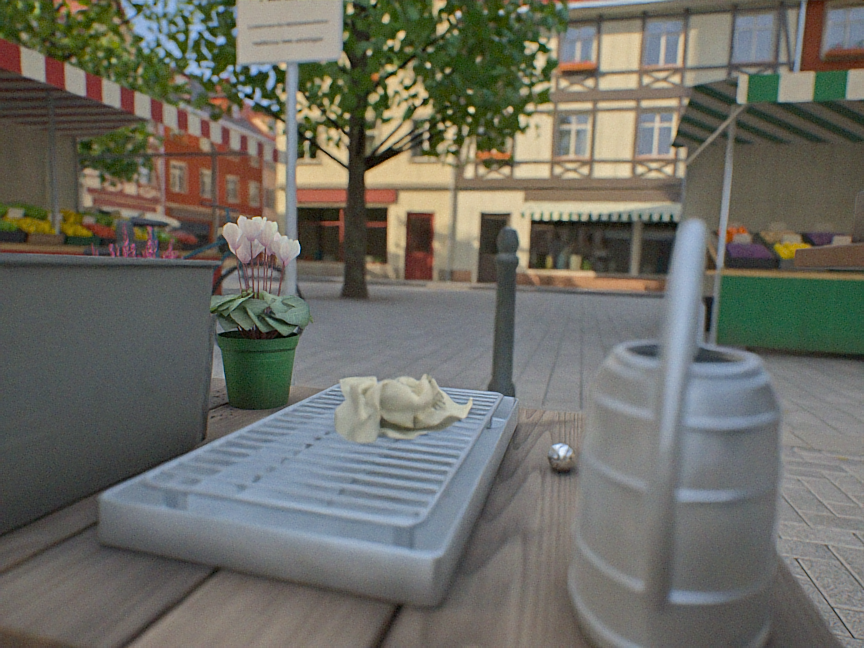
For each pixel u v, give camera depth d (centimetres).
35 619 31.1
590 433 32.0
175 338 54.3
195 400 58.4
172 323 53.7
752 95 414.0
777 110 638.7
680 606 27.1
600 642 29.8
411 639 30.6
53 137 542.1
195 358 57.6
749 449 27.1
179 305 54.3
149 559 37.7
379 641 31.4
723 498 26.5
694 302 25.3
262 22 294.2
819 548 150.8
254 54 297.2
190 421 58.0
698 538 26.7
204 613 32.2
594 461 30.7
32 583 34.5
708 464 26.6
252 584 35.2
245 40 297.7
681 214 743.0
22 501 40.8
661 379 24.1
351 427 50.4
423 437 65.3
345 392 59.4
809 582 133.6
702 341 48.8
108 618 31.4
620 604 28.6
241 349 73.3
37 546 38.8
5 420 38.8
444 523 43.8
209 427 67.2
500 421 73.2
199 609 32.5
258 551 35.8
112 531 38.7
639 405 28.2
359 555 33.9
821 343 497.1
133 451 50.8
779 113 644.7
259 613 32.4
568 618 32.9
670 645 27.4
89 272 43.9
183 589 34.5
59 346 42.2
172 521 37.3
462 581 36.4
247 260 79.6
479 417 60.0
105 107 757.0
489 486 50.4
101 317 45.5
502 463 58.5
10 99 688.1
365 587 34.0
